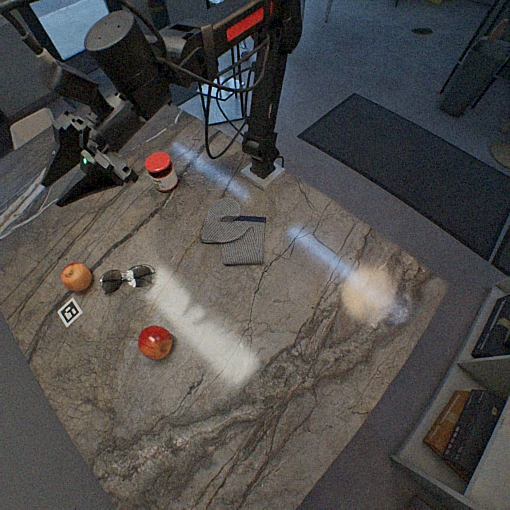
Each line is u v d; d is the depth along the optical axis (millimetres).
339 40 2743
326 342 560
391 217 1628
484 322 1226
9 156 906
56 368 553
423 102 2169
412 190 1712
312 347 557
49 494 355
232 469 457
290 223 694
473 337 1198
